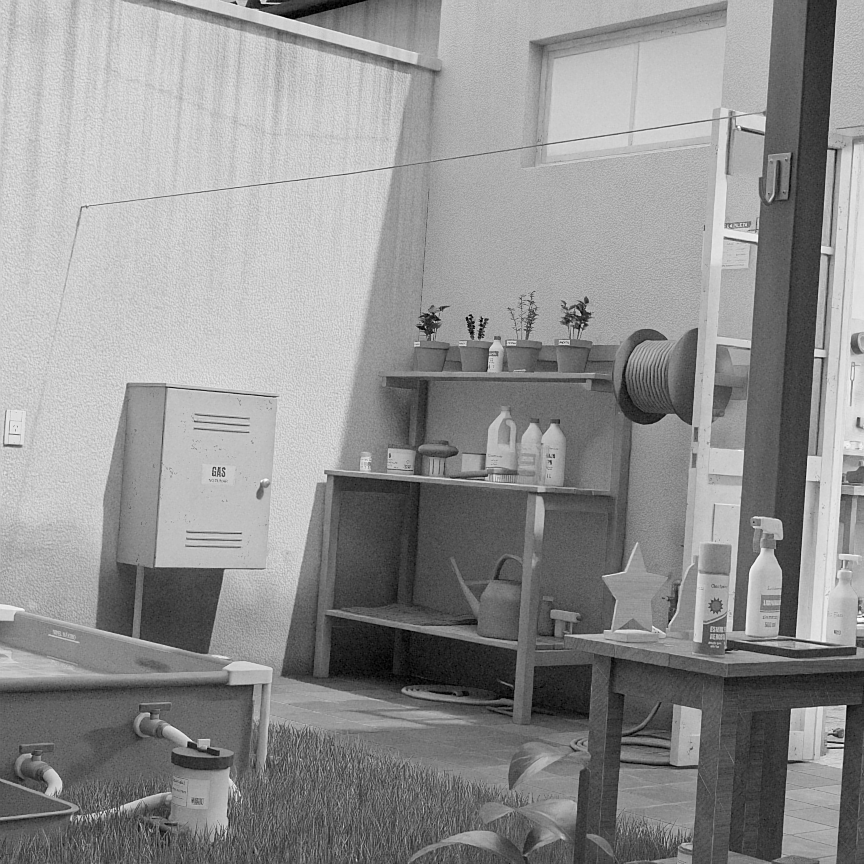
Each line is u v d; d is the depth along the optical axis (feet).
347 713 19.313
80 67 20.000
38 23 19.636
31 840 11.627
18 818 11.720
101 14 20.153
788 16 12.098
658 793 15.729
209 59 21.135
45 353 19.834
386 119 22.960
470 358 21.742
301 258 22.135
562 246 21.431
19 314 19.606
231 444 20.475
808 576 18.045
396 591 23.344
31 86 19.606
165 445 19.886
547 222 21.663
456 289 22.918
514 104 22.267
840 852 10.564
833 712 22.229
